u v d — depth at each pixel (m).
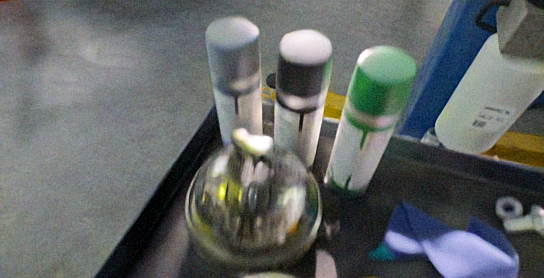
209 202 0.327
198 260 0.421
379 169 0.515
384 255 0.414
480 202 0.481
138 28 2.263
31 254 1.282
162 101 1.822
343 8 2.478
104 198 1.434
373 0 2.552
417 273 0.416
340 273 0.413
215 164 0.342
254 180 0.317
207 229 0.342
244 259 0.340
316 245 0.435
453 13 0.965
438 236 0.433
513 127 1.730
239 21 0.385
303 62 0.338
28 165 1.538
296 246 0.347
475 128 0.882
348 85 1.932
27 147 1.603
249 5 2.491
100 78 1.931
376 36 2.251
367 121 0.361
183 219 0.456
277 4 2.506
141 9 2.415
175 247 0.431
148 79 1.936
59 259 1.270
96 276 0.368
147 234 0.443
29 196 1.438
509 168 0.477
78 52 2.078
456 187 0.496
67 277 1.229
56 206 1.409
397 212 0.464
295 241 0.353
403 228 0.446
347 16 2.409
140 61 2.040
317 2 2.531
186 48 2.137
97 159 1.565
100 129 1.684
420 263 0.424
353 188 0.467
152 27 2.276
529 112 1.800
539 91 0.781
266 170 0.324
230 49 0.355
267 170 0.324
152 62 2.037
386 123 0.361
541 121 1.759
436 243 0.427
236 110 0.425
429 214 0.467
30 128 1.679
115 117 1.738
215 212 0.323
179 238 0.439
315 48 0.354
